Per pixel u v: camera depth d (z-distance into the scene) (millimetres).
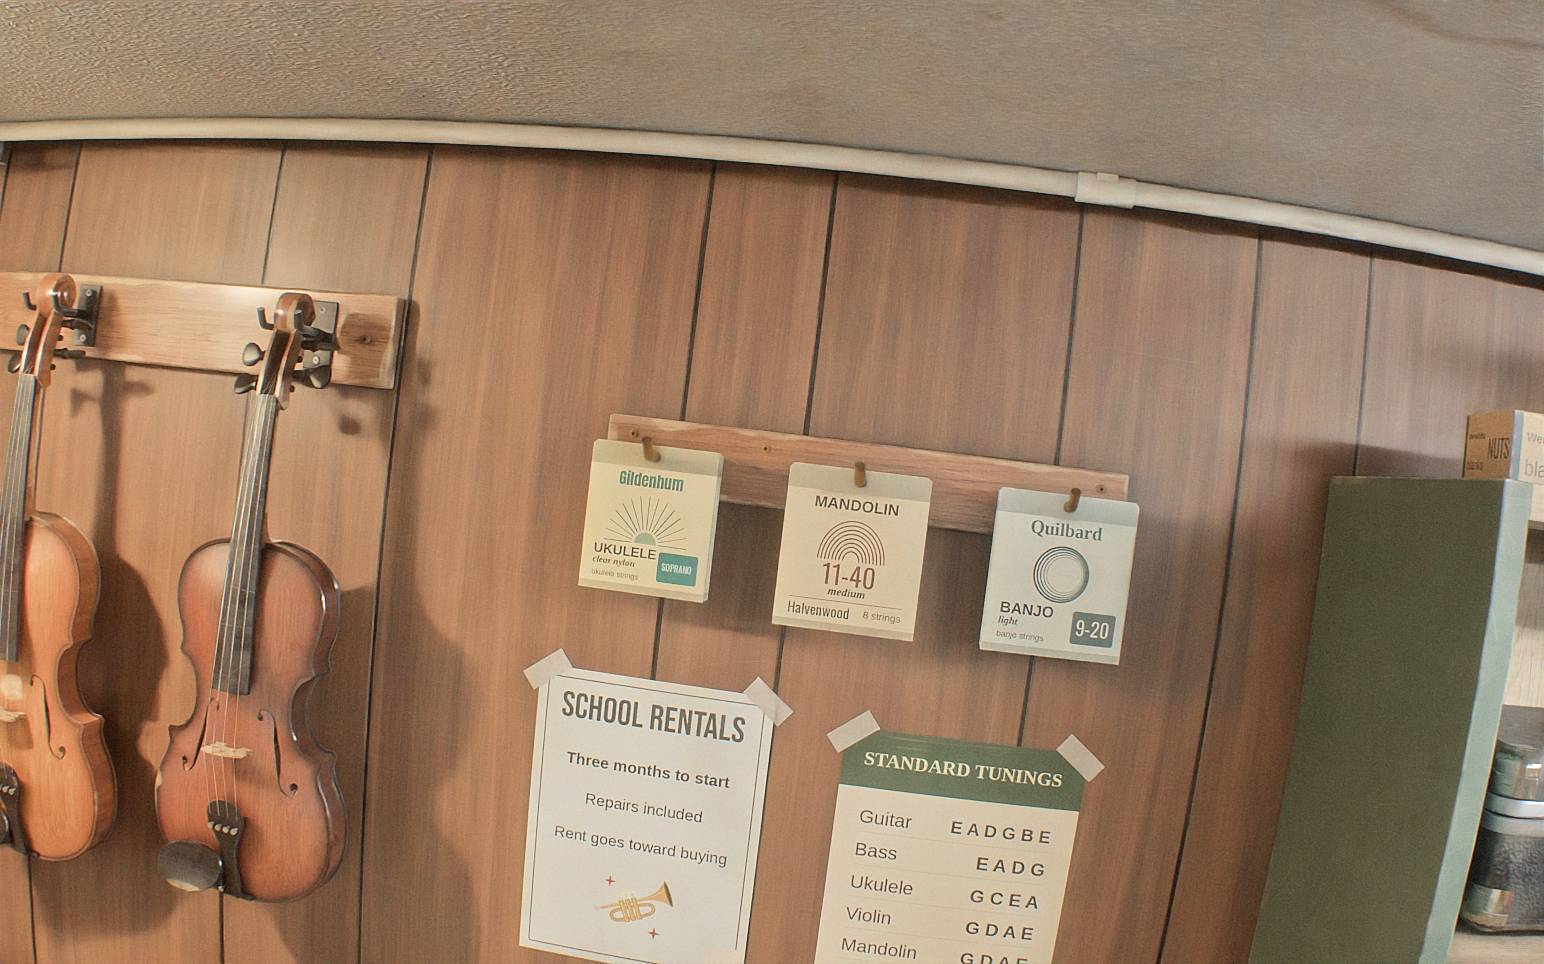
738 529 1073
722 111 910
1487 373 999
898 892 1059
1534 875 698
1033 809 1046
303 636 1005
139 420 1138
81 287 1122
